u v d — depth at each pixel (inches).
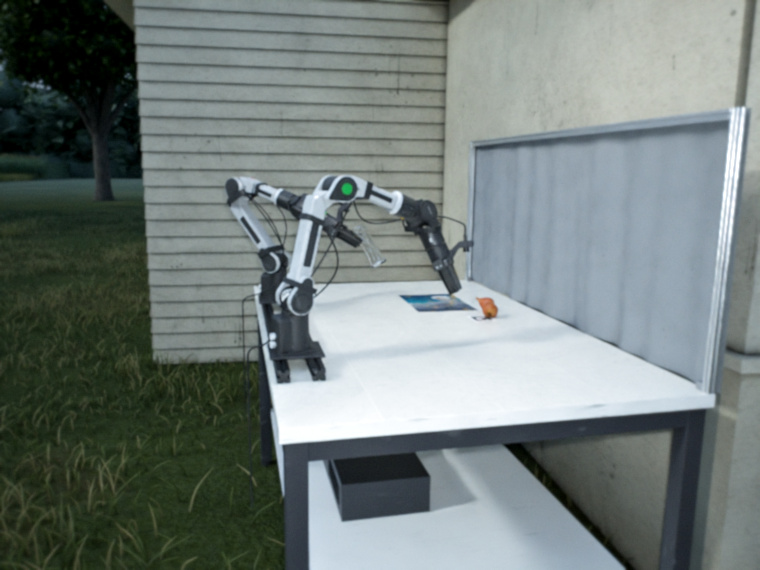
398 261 160.86
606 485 82.83
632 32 74.89
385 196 60.77
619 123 63.05
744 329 58.70
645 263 61.62
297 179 153.19
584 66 86.51
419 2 150.58
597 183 68.89
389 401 49.93
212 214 151.27
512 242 90.90
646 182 60.95
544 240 81.99
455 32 146.41
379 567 61.86
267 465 102.81
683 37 65.67
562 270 77.48
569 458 93.21
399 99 153.86
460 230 145.47
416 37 151.88
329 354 62.65
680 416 52.45
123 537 82.01
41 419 119.18
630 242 63.56
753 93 57.06
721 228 50.29
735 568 62.17
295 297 56.58
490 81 123.68
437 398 50.70
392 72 152.69
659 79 69.86
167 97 145.01
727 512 60.83
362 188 59.11
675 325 57.82
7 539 81.27
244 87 147.64
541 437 49.79
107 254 341.18
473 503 74.04
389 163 156.22
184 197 149.53
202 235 151.66
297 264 57.51
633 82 74.89
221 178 150.23
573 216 74.69
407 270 161.83
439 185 159.13
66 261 301.71
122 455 100.29
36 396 130.22
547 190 80.75
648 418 51.76
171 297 153.04
